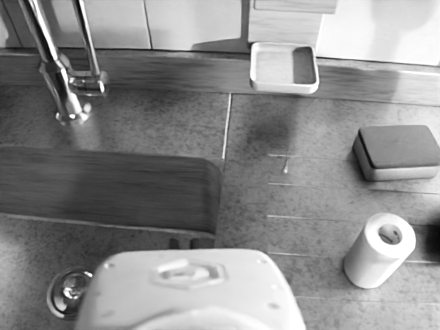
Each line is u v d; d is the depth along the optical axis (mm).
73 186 545
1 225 625
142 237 613
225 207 416
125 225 624
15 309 532
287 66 452
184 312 118
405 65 487
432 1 416
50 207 604
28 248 598
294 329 134
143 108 520
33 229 621
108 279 173
